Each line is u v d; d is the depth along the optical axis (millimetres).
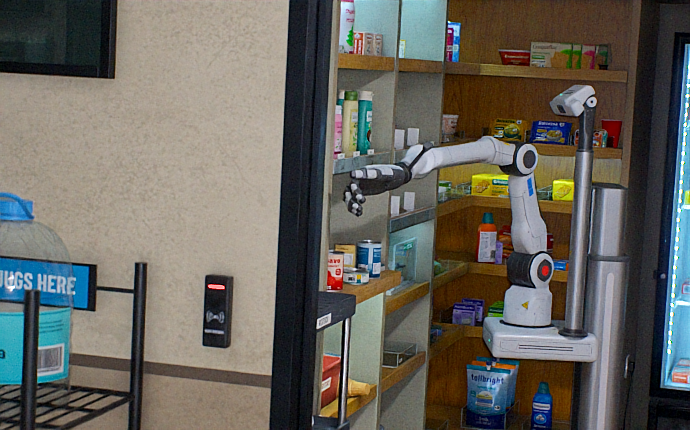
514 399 6300
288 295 2431
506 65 5905
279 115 2414
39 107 2541
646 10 5926
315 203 2458
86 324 2547
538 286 4630
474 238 6409
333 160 4196
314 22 2414
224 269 2463
